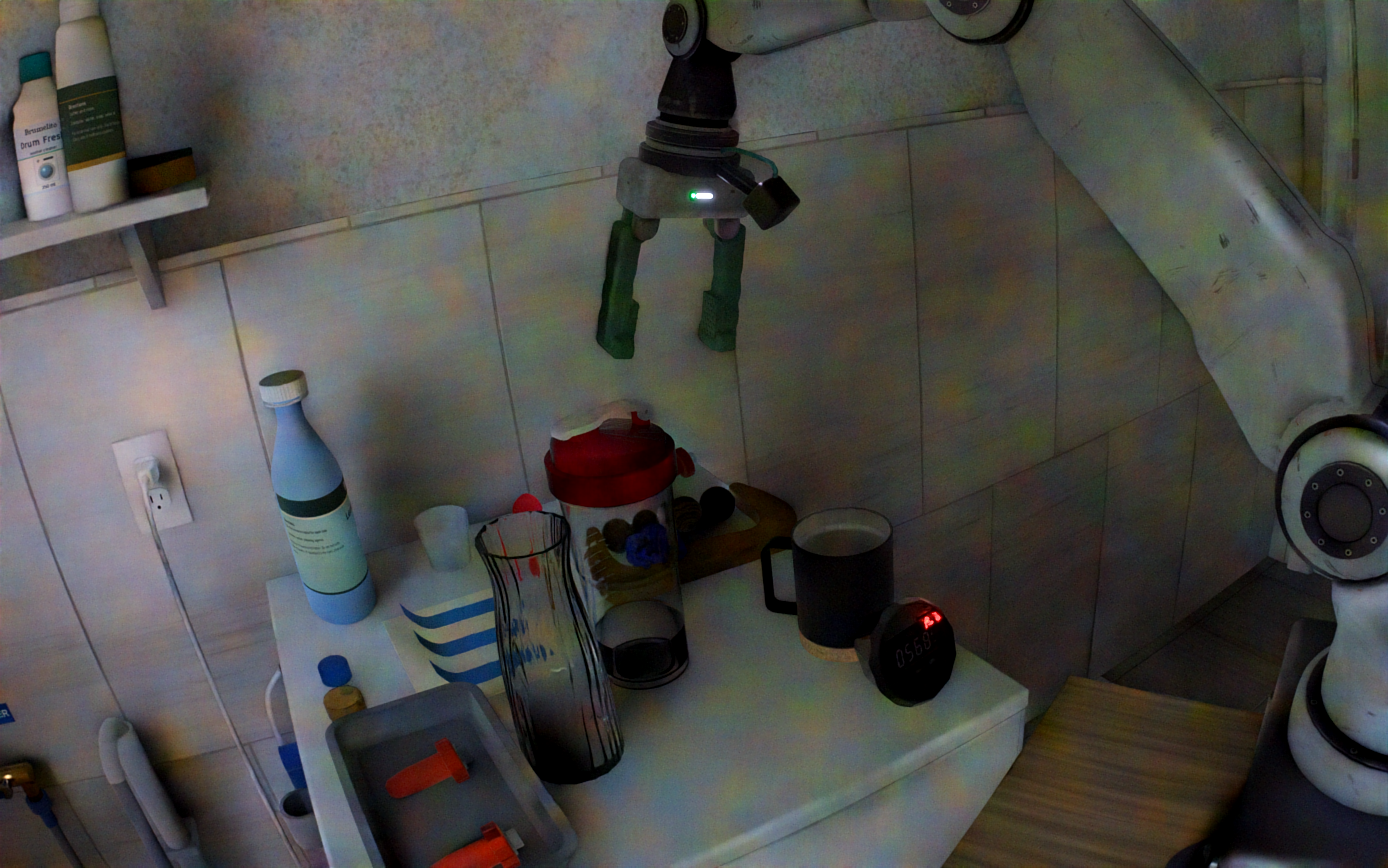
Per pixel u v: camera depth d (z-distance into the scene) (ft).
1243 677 5.942
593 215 3.780
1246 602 6.790
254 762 3.454
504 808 2.105
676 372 4.104
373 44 3.231
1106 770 2.167
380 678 2.653
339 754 2.177
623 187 2.185
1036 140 4.876
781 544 2.703
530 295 3.718
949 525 5.123
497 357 3.699
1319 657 1.348
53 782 2.965
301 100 3.143
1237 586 7.024
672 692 2.554
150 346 3.009
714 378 4.201
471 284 3.590
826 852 2.145
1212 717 2.266
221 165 3.043
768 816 2.055
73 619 2.972
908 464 4.869
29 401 2.786
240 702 3.387
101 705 3.066
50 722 2.946
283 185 3.174
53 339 2.806
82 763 3.036
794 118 4.155
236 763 3.412
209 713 3.321
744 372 4.270
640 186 2.113
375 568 3.303
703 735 2.366
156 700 3.193
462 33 3.386
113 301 2.908
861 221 4.416
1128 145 1.337
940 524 5.085
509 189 3.587
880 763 2.195
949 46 4.493
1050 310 5.174
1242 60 5.765
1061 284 5.175
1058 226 5.075
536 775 2.119
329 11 3.121
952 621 5.320
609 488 2.342
